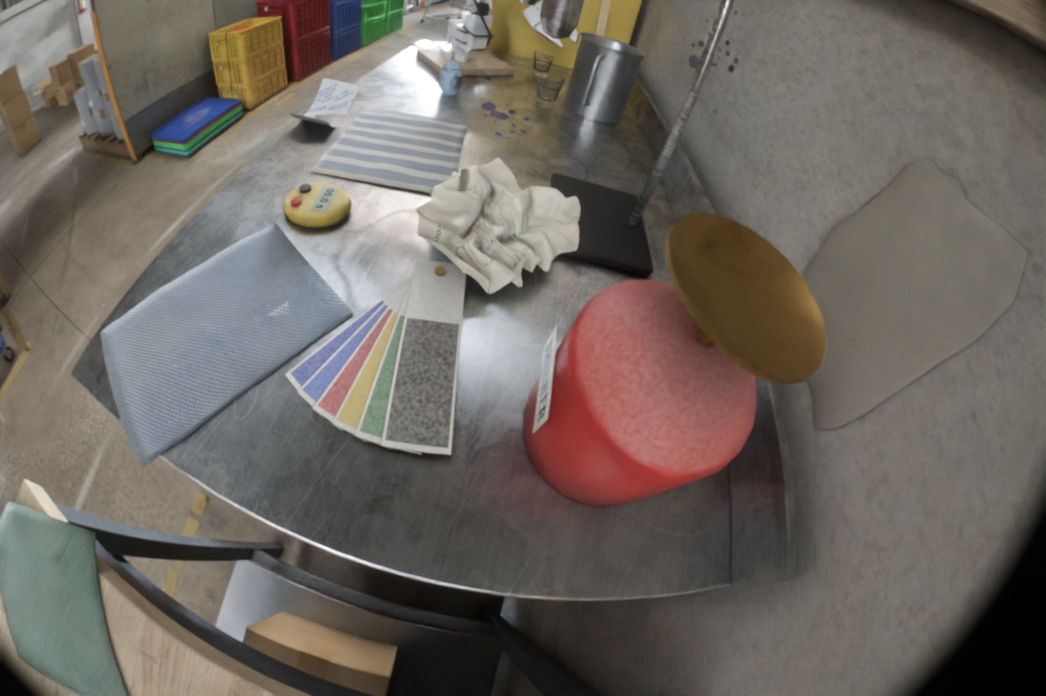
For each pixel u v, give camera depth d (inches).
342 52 128.97
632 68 21.92
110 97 53.04
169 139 66.61
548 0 9.71
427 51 30.37
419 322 10.53
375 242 13.30
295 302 10.70
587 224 15.06
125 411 6.60
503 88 26.95
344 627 16.55
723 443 4.94
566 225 14.16
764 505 6.04
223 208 13.45
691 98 10.94
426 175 16.65
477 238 13.22
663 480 4.98
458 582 5.96
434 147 18.58
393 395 8.80
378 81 25.18
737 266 5.47
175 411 7.26
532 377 10.26
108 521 7.48
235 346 9.14
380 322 10.62
